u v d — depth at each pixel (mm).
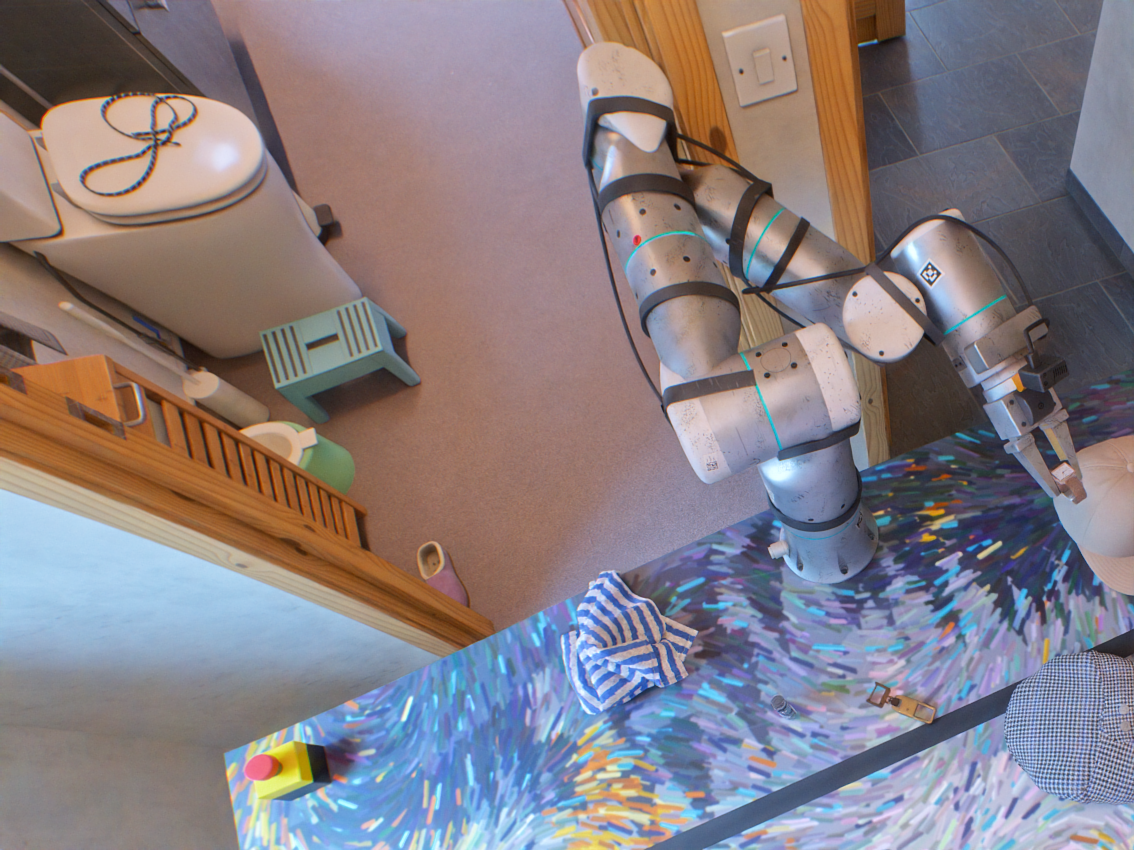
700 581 1087
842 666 1055
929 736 1030
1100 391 1195
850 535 1012
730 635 1064
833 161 968
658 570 1090
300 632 1358
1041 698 998
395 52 2455
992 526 1120
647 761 1011
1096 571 1099
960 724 1036
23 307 1675
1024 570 1101
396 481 1976
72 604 1088
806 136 929
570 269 2199
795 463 817
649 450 2011
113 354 1811
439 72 2438
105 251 1725
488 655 1048
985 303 773
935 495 1133
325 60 2430
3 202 1617
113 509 957
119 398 1338
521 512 1953
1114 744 931
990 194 2312
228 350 2055
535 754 1009
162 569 1089
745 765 1013
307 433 1856
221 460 1502
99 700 1298
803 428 734
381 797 985
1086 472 1028
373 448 2005
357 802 982
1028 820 1001
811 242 823
